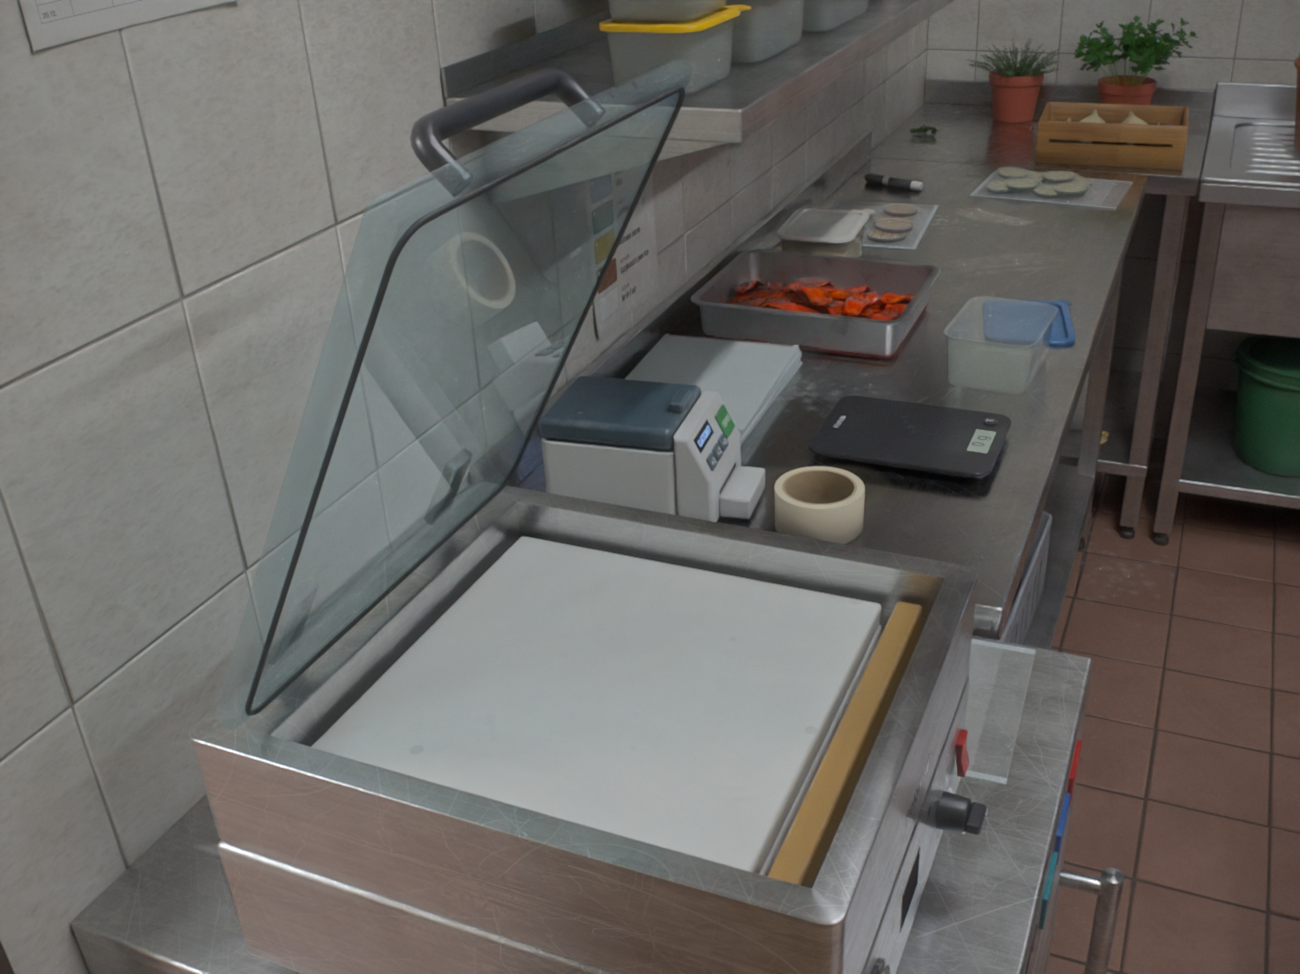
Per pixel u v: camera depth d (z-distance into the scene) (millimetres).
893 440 1524
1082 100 3107
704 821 757
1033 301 1947
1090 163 2649
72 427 908
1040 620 2375
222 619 1089
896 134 2976
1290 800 2198
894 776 744
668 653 910
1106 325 2691
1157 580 2831
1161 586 2809
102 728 978
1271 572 2835
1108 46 2896
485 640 935
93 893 994
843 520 1337
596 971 748
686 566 1025
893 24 1606
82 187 883
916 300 1808
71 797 958
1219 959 1908
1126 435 3031
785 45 1446
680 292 1900
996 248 2199
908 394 1681
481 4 1312
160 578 1012
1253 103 2954
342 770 773
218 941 946
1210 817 2174
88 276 900
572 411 1404
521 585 1000
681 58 1403
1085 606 2758
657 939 709
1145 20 2985
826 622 934
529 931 754
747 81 1267
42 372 876
